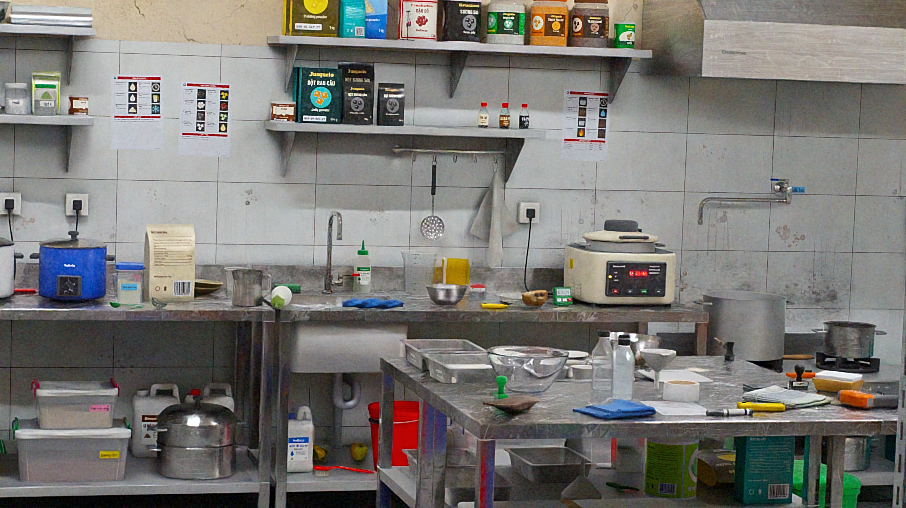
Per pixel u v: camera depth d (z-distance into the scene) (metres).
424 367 5.981
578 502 5.557
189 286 7.563
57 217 7.852
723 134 8.536
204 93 7.951
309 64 8.049
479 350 6.067
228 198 8.018
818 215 8.686
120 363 7.971
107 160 7.880
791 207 8.650
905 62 7.957
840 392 5.453
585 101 8.362
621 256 7.854
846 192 8.710
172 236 7.532
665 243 8.517
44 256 7.384
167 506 7.757
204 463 7.442
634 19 8.387
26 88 7.773
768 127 8.586
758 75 7.802
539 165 8.339
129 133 7.890
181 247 7.538
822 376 5.682
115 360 7.964
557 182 8.366
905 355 3.033
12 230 7.812
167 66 7.904
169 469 7.462
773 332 8.106
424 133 7.915
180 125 7.939
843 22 7.887
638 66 8.408
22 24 7.563
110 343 7.953
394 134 8.167
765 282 8.653
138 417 7.816
